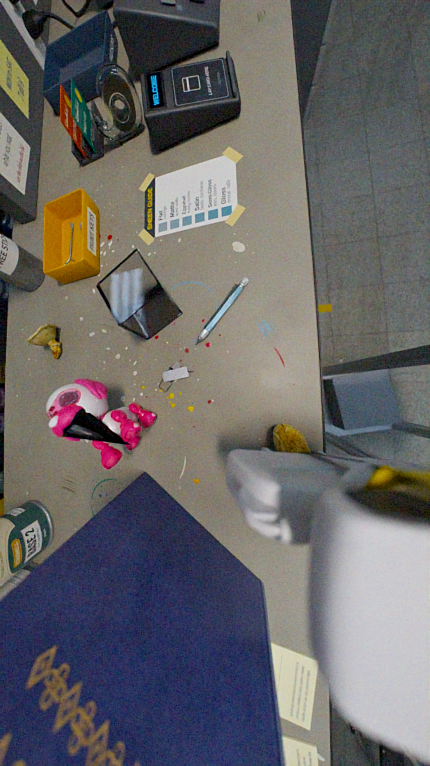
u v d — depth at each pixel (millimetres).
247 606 199
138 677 114
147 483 268
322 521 63
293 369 242
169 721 106
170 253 293
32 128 366
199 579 193
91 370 322
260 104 266
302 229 245
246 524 249
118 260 318
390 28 1013
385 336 973
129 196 318
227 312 267
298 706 221
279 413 244
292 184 251
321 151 1086
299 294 244
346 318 1023
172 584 174
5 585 298
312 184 1092
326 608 55
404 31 994
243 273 263
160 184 303
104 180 334
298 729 221
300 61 571
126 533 189
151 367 293
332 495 67
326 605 55
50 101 352
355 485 112
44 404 347
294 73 256
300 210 247
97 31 331
